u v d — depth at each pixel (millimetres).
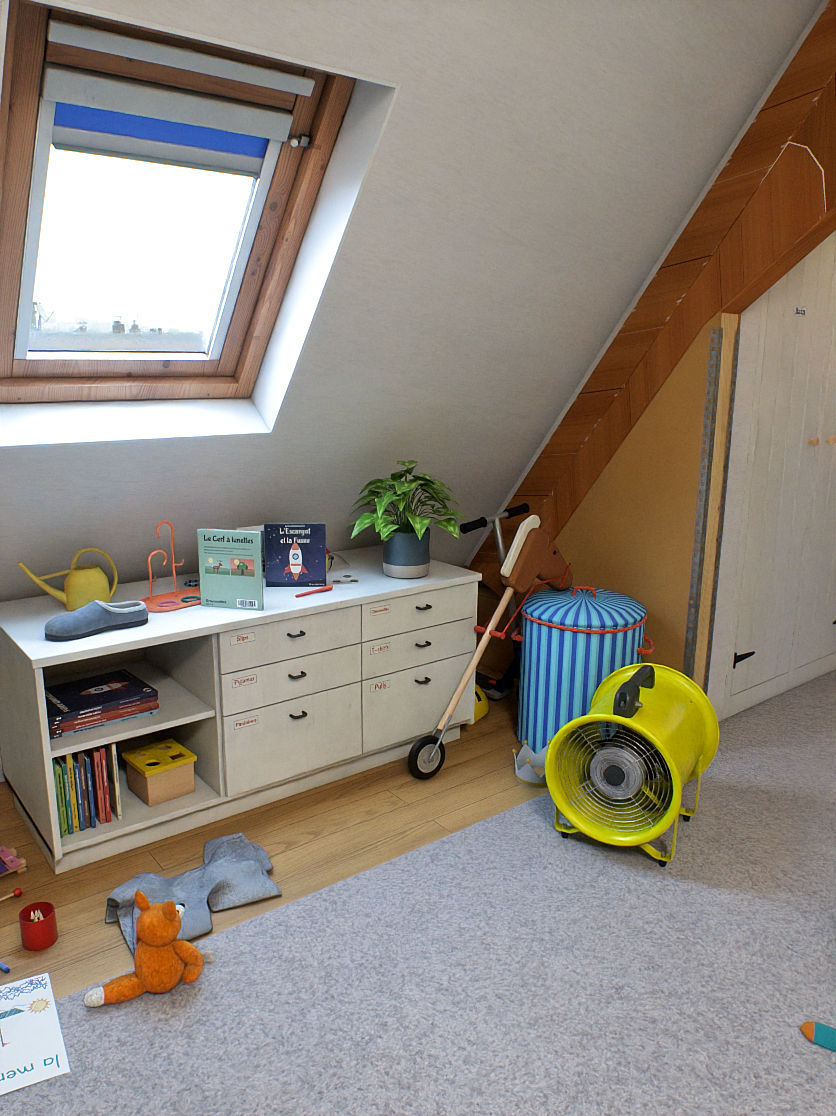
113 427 2178
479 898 2027
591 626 2588
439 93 1849
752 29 2149
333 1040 1588
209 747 2324
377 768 2684
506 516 2992
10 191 1727
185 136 1845
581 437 3018
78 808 2111
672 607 2811
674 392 2693
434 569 2771
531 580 2734
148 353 2255
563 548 3165
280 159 1982
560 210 2317
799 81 2237
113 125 1749
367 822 2364
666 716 2195
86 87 1632
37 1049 1547
